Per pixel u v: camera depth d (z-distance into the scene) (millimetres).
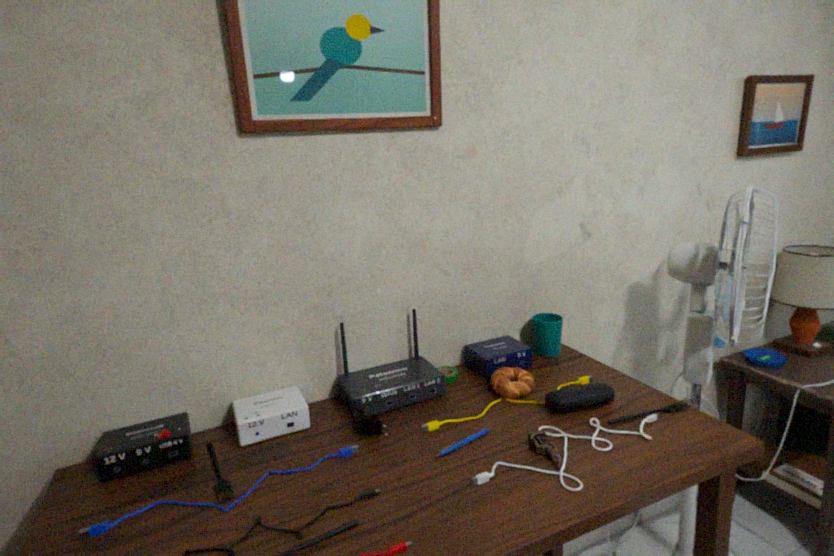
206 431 1071
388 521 787
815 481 1686
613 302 1526
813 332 1737
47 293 918
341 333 1145
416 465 919
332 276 1136
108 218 934
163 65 924
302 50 1008
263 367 1110
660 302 1614
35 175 878
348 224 1128
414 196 1183
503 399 1136
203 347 1048
